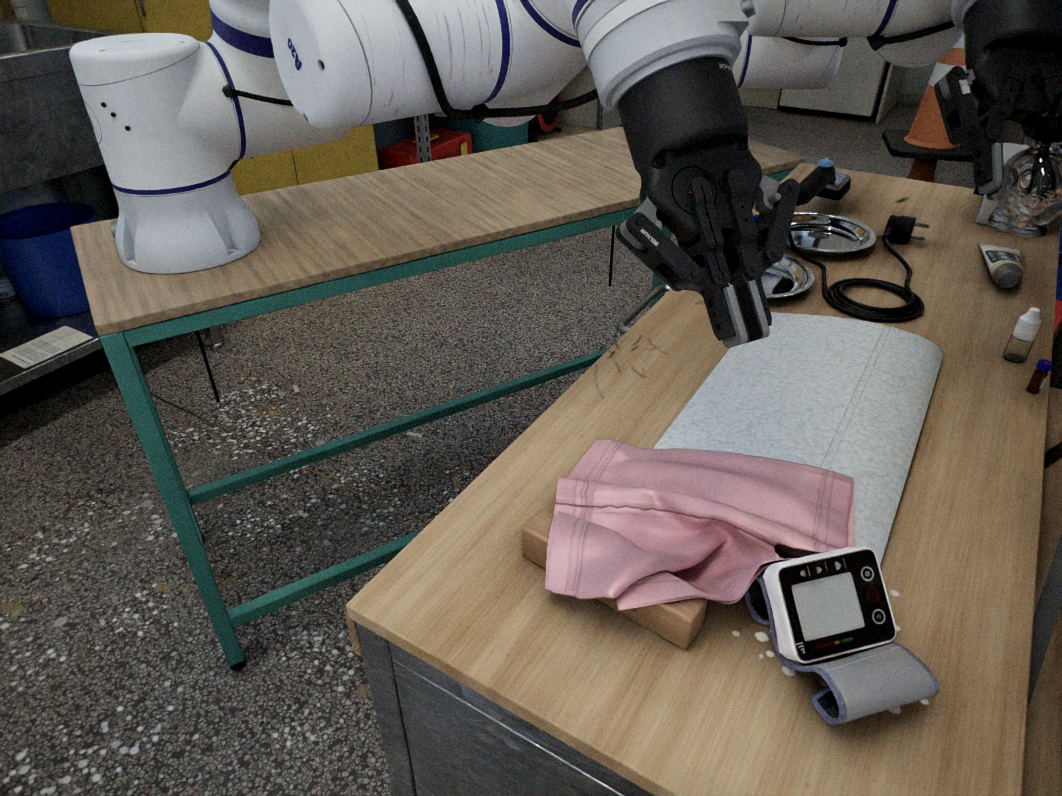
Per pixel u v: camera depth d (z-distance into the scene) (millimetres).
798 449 621
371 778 1158
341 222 1185
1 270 2102
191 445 1863
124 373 953
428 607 515
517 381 1853
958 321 848
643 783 420
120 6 1923
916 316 852
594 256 2808
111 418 1962
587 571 499
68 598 1460
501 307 2469
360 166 2711
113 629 1397
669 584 484
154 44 923
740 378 736
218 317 984
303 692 1283
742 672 470
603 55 456
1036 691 810
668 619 477
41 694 1284
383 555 1372
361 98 478
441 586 530
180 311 952
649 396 727
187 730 1227
